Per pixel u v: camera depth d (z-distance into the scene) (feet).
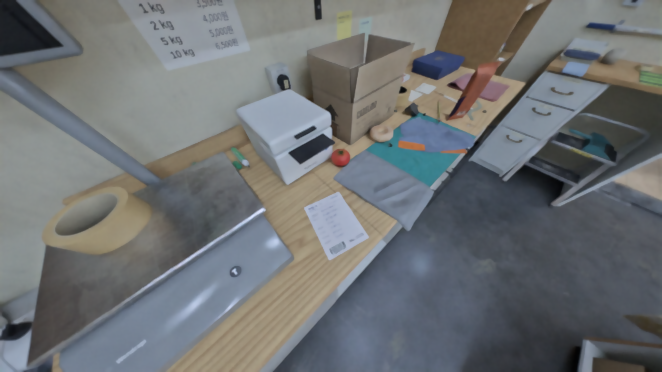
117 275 0.854
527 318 3.193
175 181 1.224
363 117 1.806
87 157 1.302
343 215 1.410
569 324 3.129
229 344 0.942
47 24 0.688
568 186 4.770
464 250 3.959
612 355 2.609
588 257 3.817
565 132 4.658
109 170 1.425
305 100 1.548
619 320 3.150
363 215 1.407
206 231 0.988
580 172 4.769
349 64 2.014
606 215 4.423
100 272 0.864
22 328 1.102
